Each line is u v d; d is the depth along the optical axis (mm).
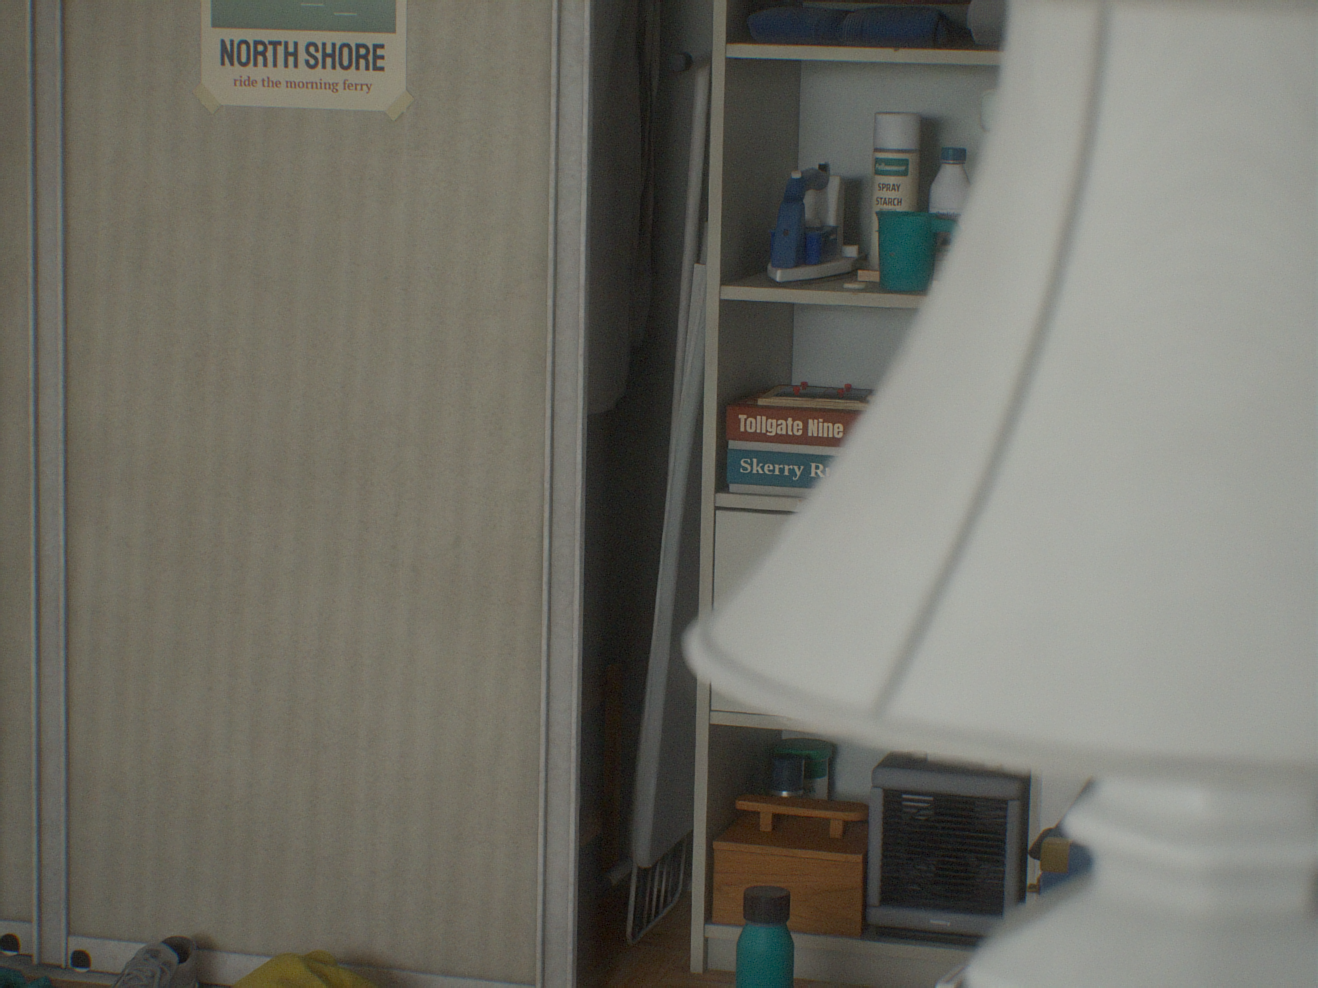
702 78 4694
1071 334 1257
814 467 4592
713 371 4593
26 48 4471
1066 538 1226
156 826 4598
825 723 1237
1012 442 1255
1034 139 1294
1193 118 1247
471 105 4325
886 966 4674
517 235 4333
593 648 5148
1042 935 1365
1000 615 1224
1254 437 1221
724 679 1298
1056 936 1361
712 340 4587
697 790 4687
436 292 4375
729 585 4633
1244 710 1179
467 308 4366
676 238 5018
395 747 4484
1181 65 1249
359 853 4520
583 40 4272
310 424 4450
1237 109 1243
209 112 4426
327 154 4389
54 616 4596
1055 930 1364
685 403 4672
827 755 4996
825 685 1254
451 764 4465
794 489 4607
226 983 4593
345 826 4520
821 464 4588
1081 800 1374
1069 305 1261
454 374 4384
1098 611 1208
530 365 4354
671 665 4730
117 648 4576
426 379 4396
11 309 4587
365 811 4509
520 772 4439
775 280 4616
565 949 4459
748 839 4713
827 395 4668
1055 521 1232
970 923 4630
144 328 4496
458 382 4384
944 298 1333
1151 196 1252
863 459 1332
